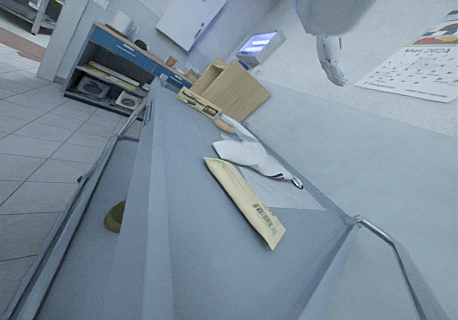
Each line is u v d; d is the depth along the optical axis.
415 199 0.379
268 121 0.855
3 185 0.606
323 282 0.122
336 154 0.545
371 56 0.626
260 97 0.906
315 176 0.558
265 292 0.105
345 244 0.216
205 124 0.413
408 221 0.370
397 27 0.610
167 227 0.085
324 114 0.647
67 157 0.860
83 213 0.327
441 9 0.534
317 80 0.756
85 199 0.336
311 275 0.143
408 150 0.427
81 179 0.685
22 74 1.241
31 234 0.539
